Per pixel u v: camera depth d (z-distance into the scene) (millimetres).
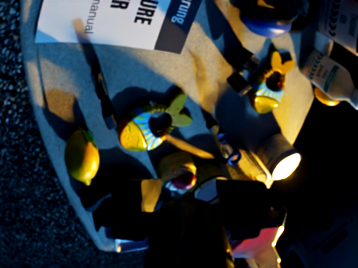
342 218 3280
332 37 305
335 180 4164
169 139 419
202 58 328
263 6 278
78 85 277
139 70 303
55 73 248
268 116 485
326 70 349
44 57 224
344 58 1576
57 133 311
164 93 347
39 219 1482
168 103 355
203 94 377
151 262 109
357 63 1520
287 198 3313
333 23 280
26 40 192
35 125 991
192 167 441
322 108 1968
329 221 3420
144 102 344
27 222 1452
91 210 405
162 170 426
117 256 2470
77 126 320
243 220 180
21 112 901
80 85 278
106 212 186
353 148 1775
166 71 321
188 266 97
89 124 328
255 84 385
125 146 355
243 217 189
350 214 3361
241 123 466
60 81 259
